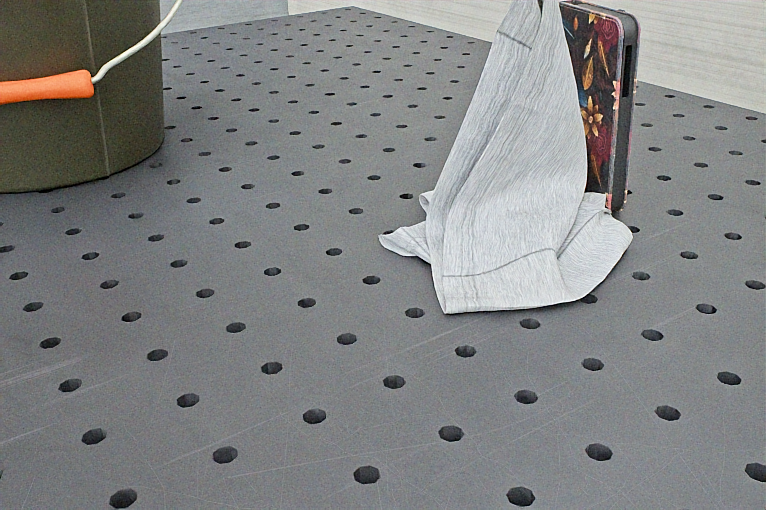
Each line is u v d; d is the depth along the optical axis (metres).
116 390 0.422
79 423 0.398
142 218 0.622
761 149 0.714
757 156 0.698
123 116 0.690
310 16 1.360
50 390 0.424
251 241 0.579
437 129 0.794
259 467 0.366
